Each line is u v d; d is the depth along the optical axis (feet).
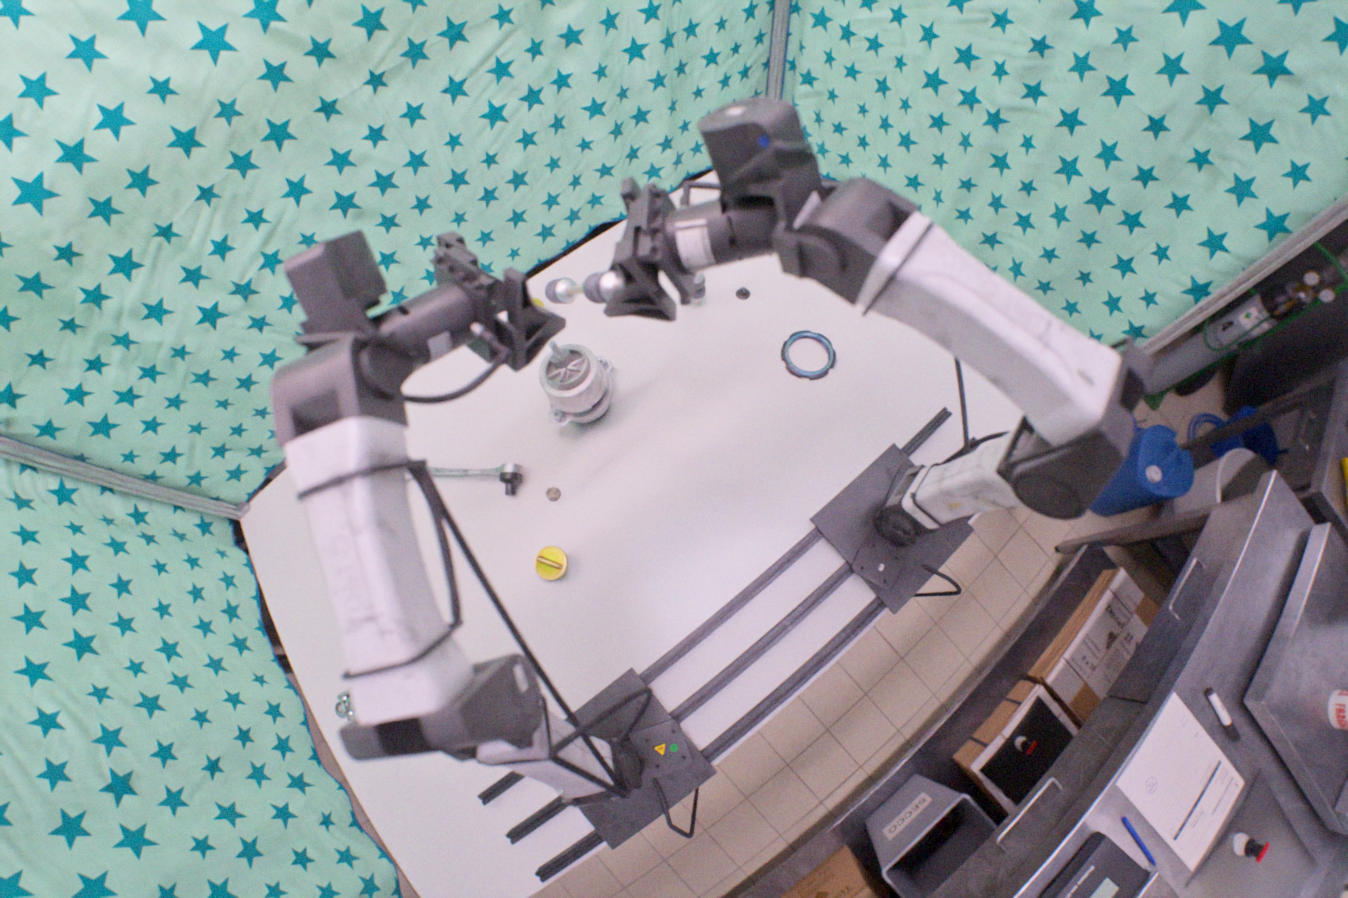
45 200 0.786
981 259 2.585
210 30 0.887
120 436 1.488
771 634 2.098
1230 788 1.753
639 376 2.616
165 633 1.484
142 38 0.738
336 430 0.753
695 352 2.663
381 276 0.968
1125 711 2.232
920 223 0.919
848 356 2.648
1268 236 1.172
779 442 2.478
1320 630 1.848
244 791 1.390
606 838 1.770
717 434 2.497
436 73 1.566
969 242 2.543
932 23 1.759
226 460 2.116
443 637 0.828
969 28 1.646
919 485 1.692
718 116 0.934
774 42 2.459
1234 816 1.694
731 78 2.596
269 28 1.007
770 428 2.505
